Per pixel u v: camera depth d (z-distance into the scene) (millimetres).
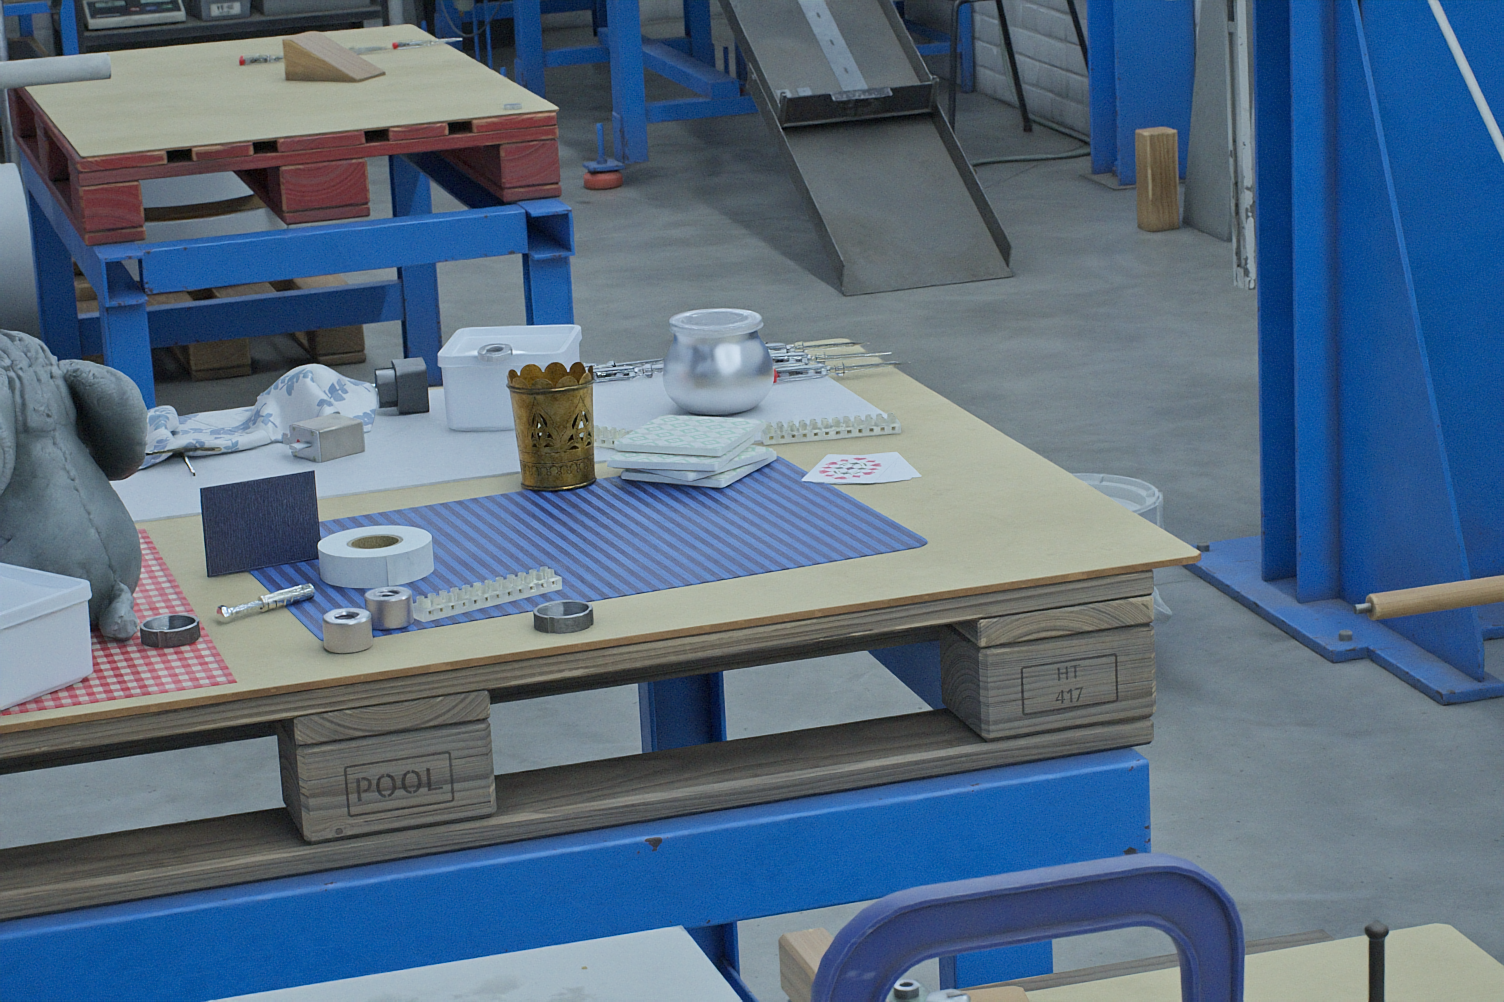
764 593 2798
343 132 6051
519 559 2920
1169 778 4904
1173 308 7661
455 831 2711
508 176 6142
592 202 9168
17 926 2619
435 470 3202
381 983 1971
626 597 2807
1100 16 9051
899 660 3293
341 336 7541
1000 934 1596
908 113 8377
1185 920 1621
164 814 4974
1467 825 4678
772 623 2747
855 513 2999
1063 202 8845
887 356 7374
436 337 7306
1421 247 5441
